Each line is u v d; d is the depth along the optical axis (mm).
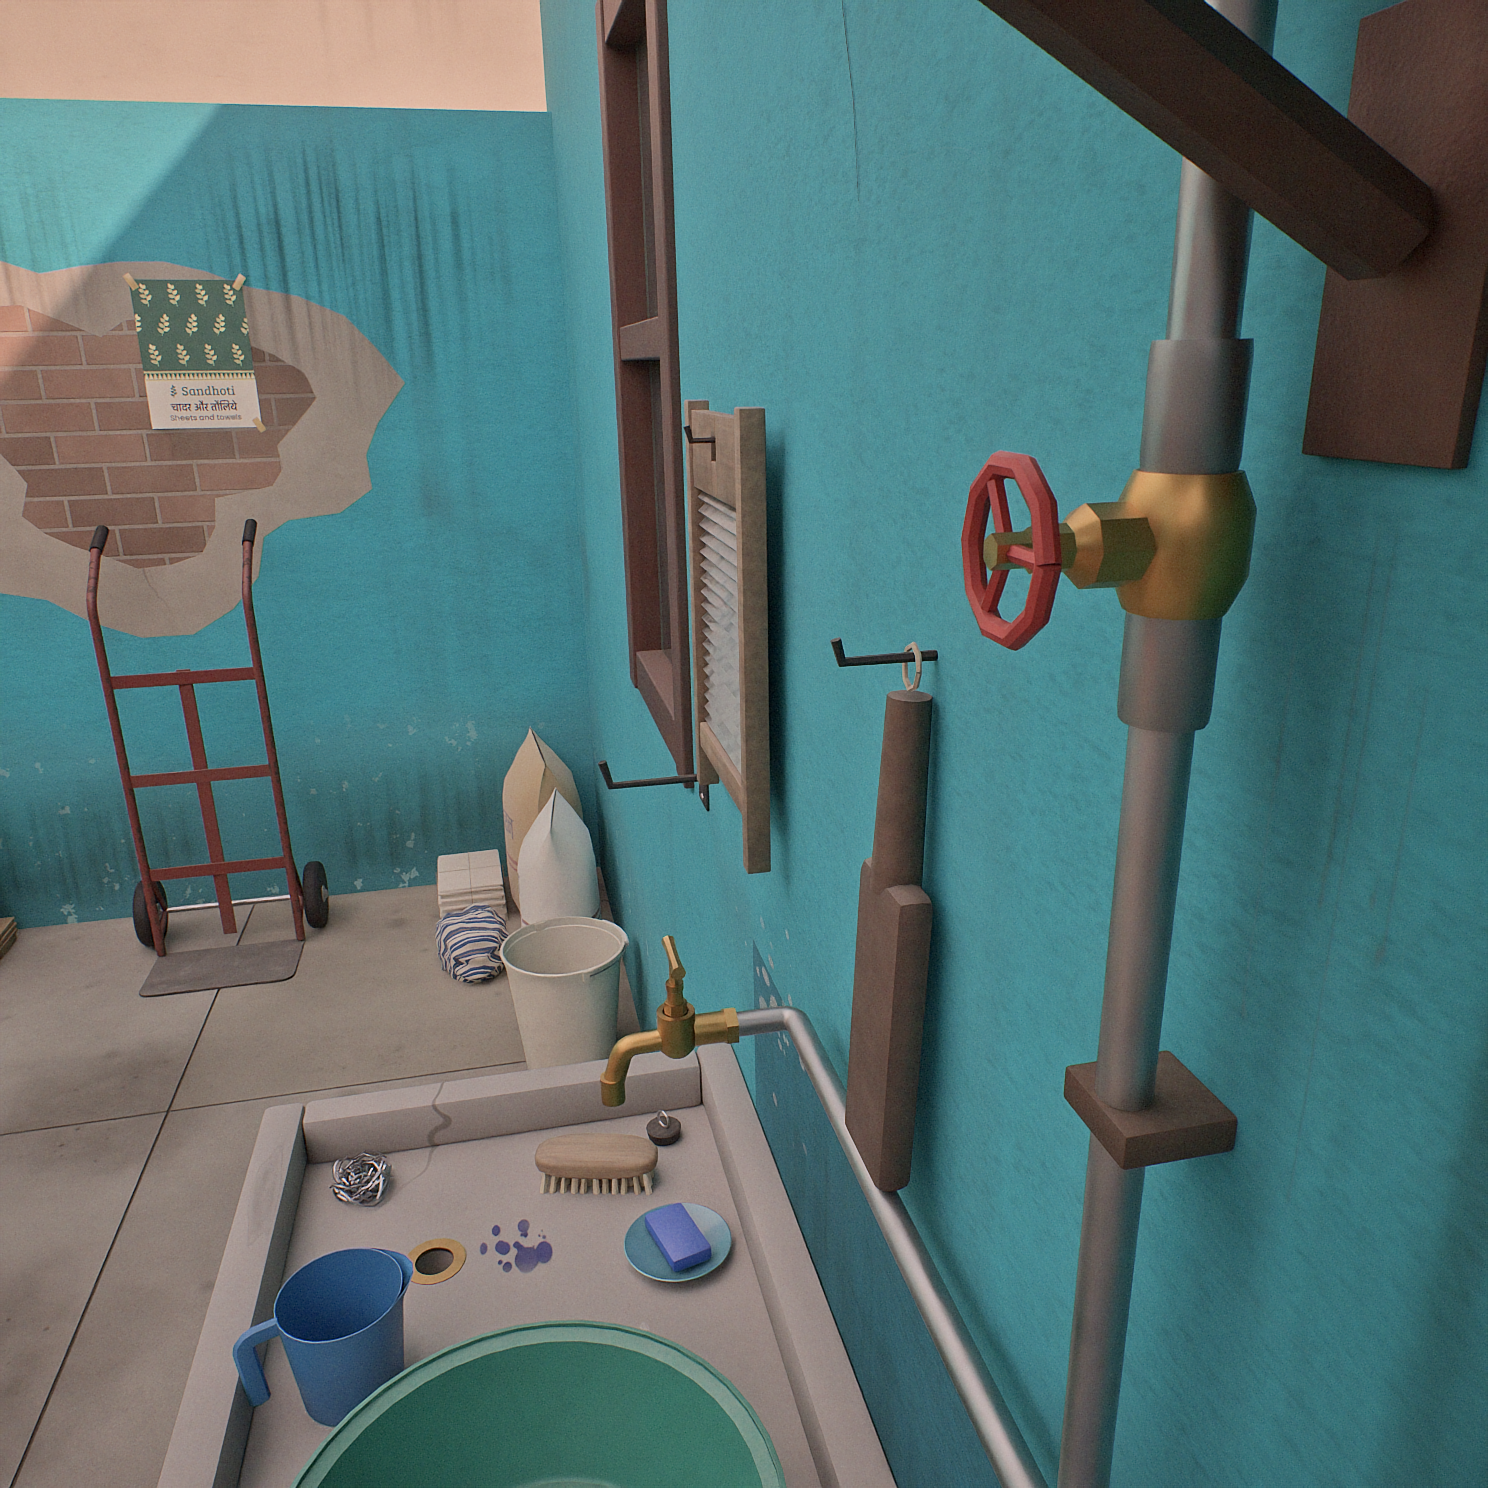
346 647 3412
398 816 3609
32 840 3387
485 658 3514
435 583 3411
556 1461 1004
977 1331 724
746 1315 1178
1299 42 353
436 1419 967
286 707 3428
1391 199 294
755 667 1051
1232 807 419
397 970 3178
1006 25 536
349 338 3156
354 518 3305
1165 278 431
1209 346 344
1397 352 318
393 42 4399
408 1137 1429
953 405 635
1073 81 483
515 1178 1384
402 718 3515
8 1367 1927
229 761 3441
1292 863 389
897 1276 883
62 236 2938
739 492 1000
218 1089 2665
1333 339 341
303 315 3114
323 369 3166
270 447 3197
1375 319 325
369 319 3153
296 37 4326
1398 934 345
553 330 3265
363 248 3096
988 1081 670
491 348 3244
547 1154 1353
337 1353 1022
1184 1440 491
